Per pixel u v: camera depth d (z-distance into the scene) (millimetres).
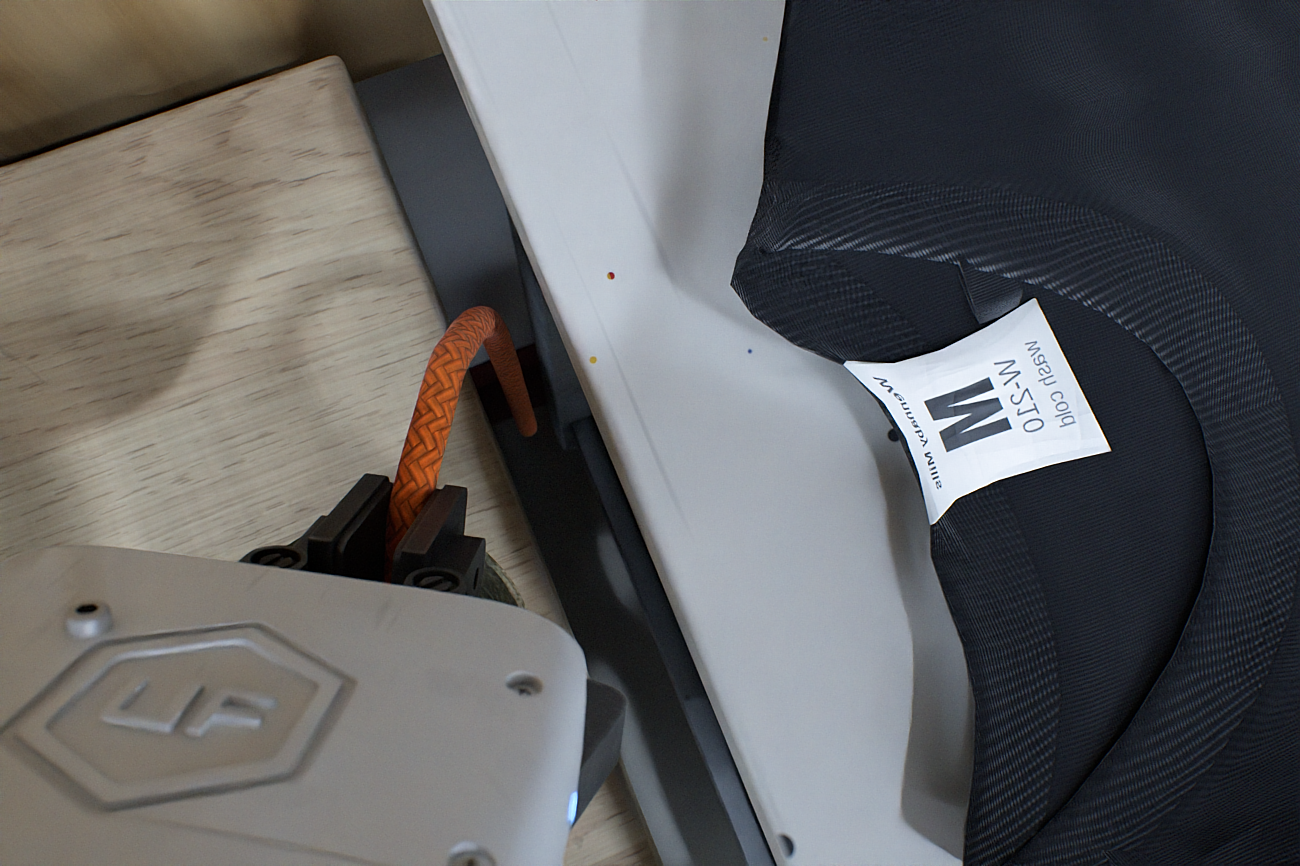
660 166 256
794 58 213
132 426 355
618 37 262
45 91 371
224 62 396
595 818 343
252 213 371
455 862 115
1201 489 238
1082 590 234
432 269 767
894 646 240
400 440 360
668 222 254
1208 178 225
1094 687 229
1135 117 219
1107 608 233
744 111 260
